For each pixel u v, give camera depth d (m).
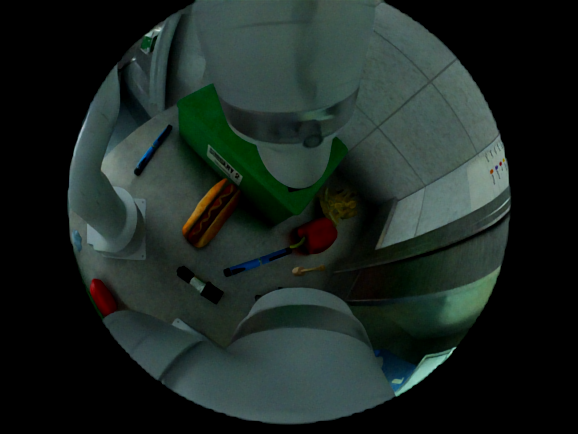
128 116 1.239
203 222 0.379
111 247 0.252
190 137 0.427
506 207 0.122
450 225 0.251
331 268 0.506
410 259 0.303
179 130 0.439
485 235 0.167
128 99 1.271
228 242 0.429
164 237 0.373
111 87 0.131
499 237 0.128
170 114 0.469
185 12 0.063
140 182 0.383
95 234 0.238
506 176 0.155
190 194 0.429
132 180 0.375
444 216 0.328
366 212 0.622
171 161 0.433
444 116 0.326
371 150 0.518
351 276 0.425
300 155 0.110
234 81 0.068
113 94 0.145
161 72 0.673
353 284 0.395
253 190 0.416
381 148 0.495
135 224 0.291
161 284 0.336
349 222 0.580
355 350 0.059
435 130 0.366
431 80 0.292
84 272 0.224
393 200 0.551
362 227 0.594
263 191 0.396
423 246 0.283
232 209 0.424
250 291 0.409
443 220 0.324
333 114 0.088
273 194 0.379
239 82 0.068
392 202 0.548
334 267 0.504
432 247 0.261
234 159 0.372
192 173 0.446
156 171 0.409
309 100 0.075
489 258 0.135
